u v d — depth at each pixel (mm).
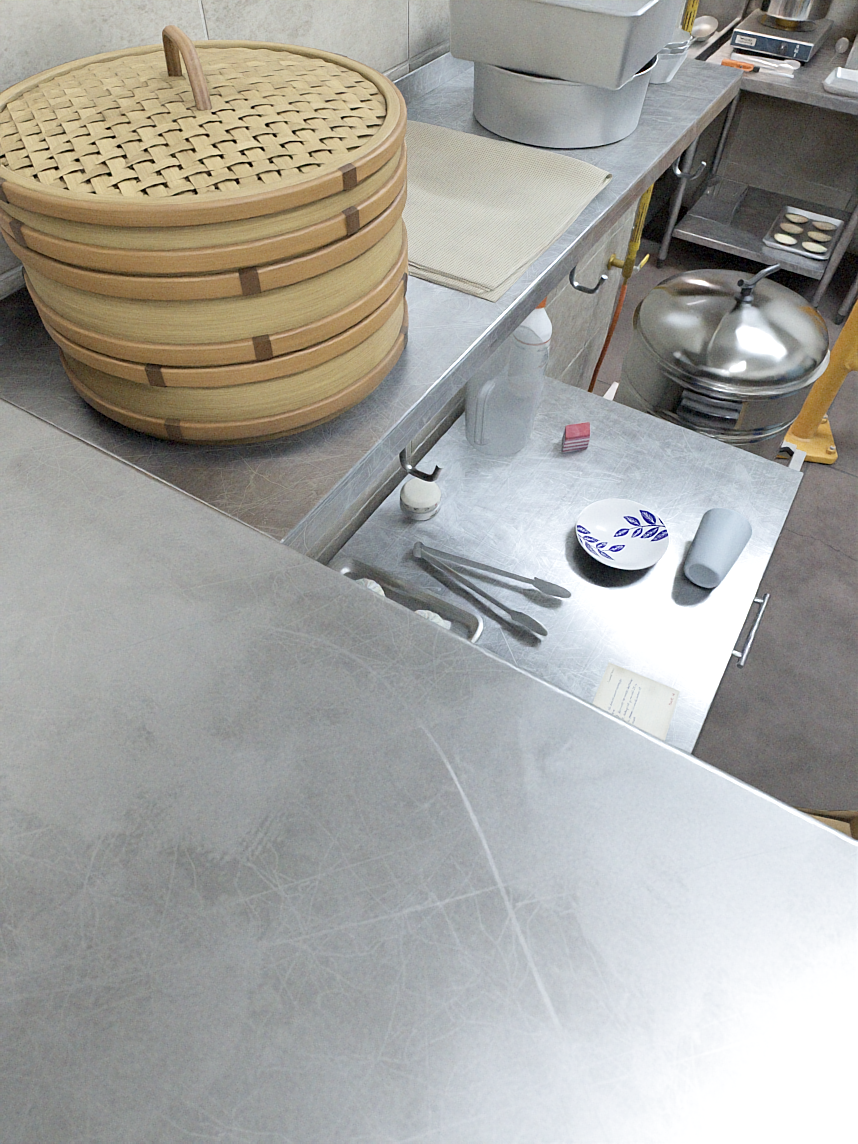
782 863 220
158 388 423
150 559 288
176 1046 188
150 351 397
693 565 1081
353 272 412
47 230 359
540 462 1278
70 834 221
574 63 681
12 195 348
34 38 456
